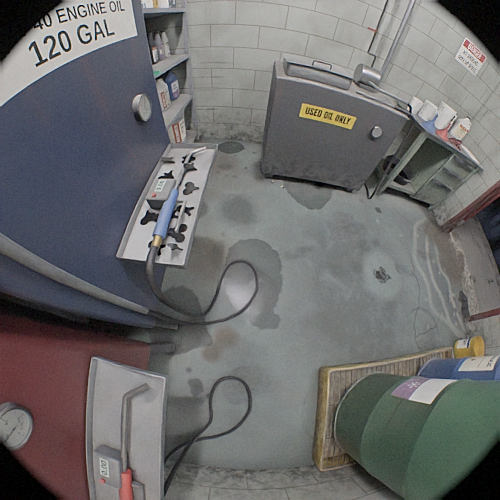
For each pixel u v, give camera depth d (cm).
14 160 13.2
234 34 95.7
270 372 103.0
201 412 88.9
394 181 166.2
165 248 48.6
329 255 140.7
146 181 55.2
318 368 105.0
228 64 120.4
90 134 27.2
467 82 71.9
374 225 158.7
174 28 86.9
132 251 47.4
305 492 50.8
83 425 24.2
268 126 120.0
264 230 145.5
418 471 22.8
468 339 98.9
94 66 20.4
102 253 38.5
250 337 111.7
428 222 172.0
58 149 20.8
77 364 27.8
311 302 124.0
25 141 14.0
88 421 25.6
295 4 69.5
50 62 11.7
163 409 30.2
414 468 24.7
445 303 128.8
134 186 48.8
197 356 103.9
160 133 56.9
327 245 144.4
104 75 24.0
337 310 122.5
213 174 168.2
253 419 89.3
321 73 83.7
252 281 127.5
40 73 11.2
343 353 109.6
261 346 109.7
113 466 19.9
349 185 161.3
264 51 108.4
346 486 49.7
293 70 85.0
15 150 12.9
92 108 25.1
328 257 139.8
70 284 24.4
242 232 143.3
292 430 86.7
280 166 152.6
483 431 14.8
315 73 84.4
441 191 149.4
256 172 173.3
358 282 132.7
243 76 130.6
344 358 108.2
